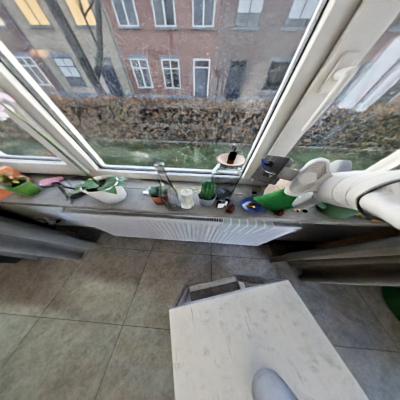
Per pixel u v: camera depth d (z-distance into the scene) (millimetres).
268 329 374
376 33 221
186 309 404
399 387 687
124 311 895
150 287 1001
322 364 329
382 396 667
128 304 923
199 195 518
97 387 672
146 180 660
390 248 501
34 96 378
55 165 592
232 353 340
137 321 859
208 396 293
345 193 157
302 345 352
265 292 440
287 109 346
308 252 777
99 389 668
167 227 847
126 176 657
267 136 416
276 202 435
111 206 520
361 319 885
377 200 116
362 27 217
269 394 261
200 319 387
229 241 1087
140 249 1225
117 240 1290
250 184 643
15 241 729
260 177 251
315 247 1263
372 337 822
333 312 910
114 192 451
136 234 1106
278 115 360
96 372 706
